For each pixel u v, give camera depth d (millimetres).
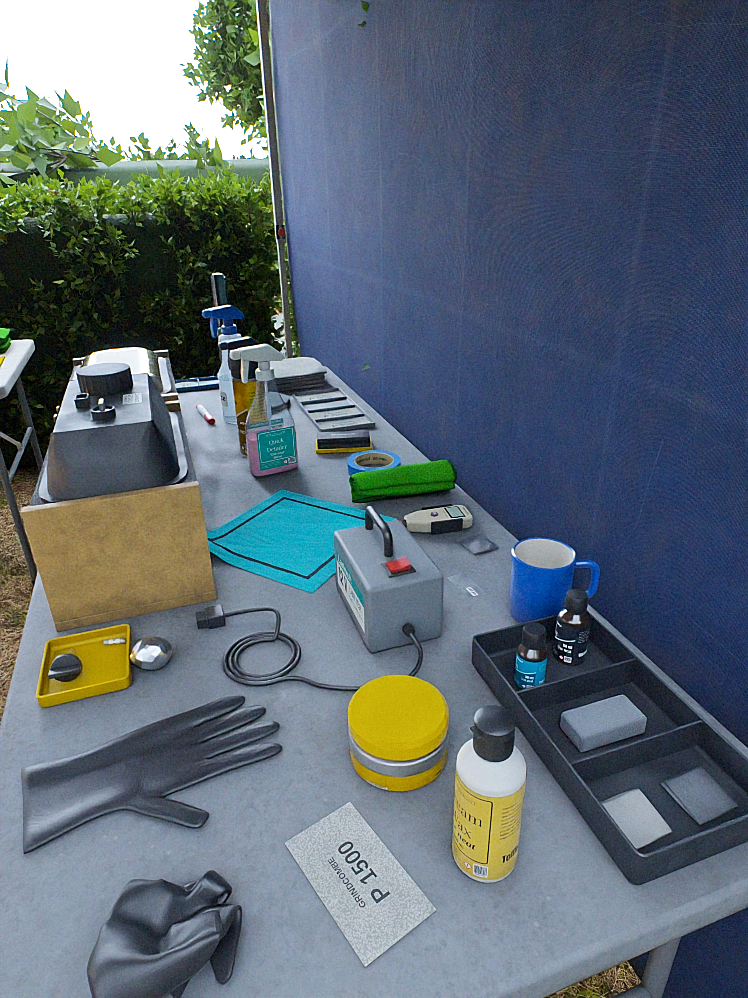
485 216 1165
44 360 3036
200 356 3230
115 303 2952
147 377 1038
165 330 3157
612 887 529
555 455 1075
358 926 504
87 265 2887
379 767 603
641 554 904
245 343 1410
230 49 39588
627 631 963
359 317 1975
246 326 3281
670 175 751
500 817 496
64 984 473
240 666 783
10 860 562
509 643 788
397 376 1738
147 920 488
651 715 692
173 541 852
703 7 675
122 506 809
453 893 528
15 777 641
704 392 753
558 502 1089
